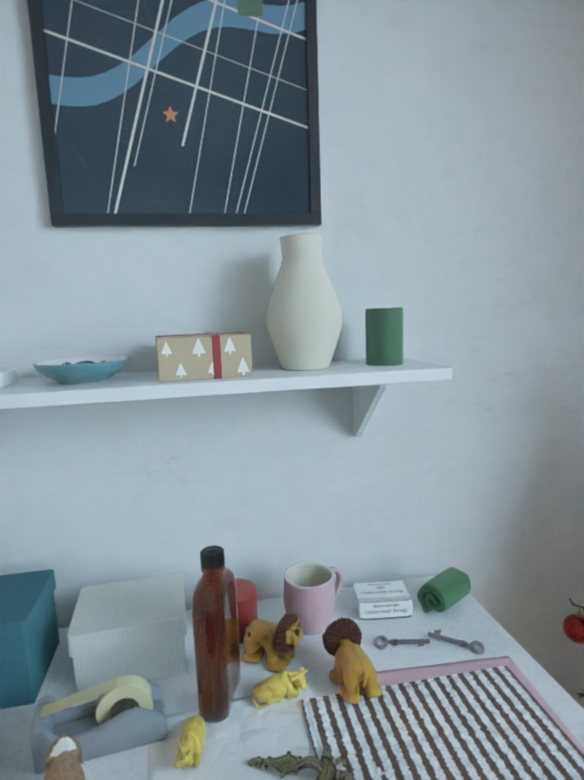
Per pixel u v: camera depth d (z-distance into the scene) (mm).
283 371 747
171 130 754
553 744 575
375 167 836
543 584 1032
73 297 778
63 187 738
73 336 787
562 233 919
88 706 619
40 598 705
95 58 720
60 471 814
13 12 706
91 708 618
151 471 842
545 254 919
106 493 834
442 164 857
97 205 750
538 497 997
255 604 789
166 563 872
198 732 582
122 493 839
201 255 805
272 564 910
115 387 641
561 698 647
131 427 825
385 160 837
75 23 709
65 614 852
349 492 917
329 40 792
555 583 1037
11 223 746
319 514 913
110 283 785
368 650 750
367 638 778
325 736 597
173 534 866
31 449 800
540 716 614
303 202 807
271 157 787
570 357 962
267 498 889
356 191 836
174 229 791
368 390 802
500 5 834
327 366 759
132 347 806
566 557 1032
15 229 748
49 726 584
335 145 818
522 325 932
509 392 948
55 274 768
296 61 772
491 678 680
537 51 858
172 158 760
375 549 945
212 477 864
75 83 720
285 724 621
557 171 899
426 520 957
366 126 823
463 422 940
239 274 820
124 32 722
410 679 689
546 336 945
